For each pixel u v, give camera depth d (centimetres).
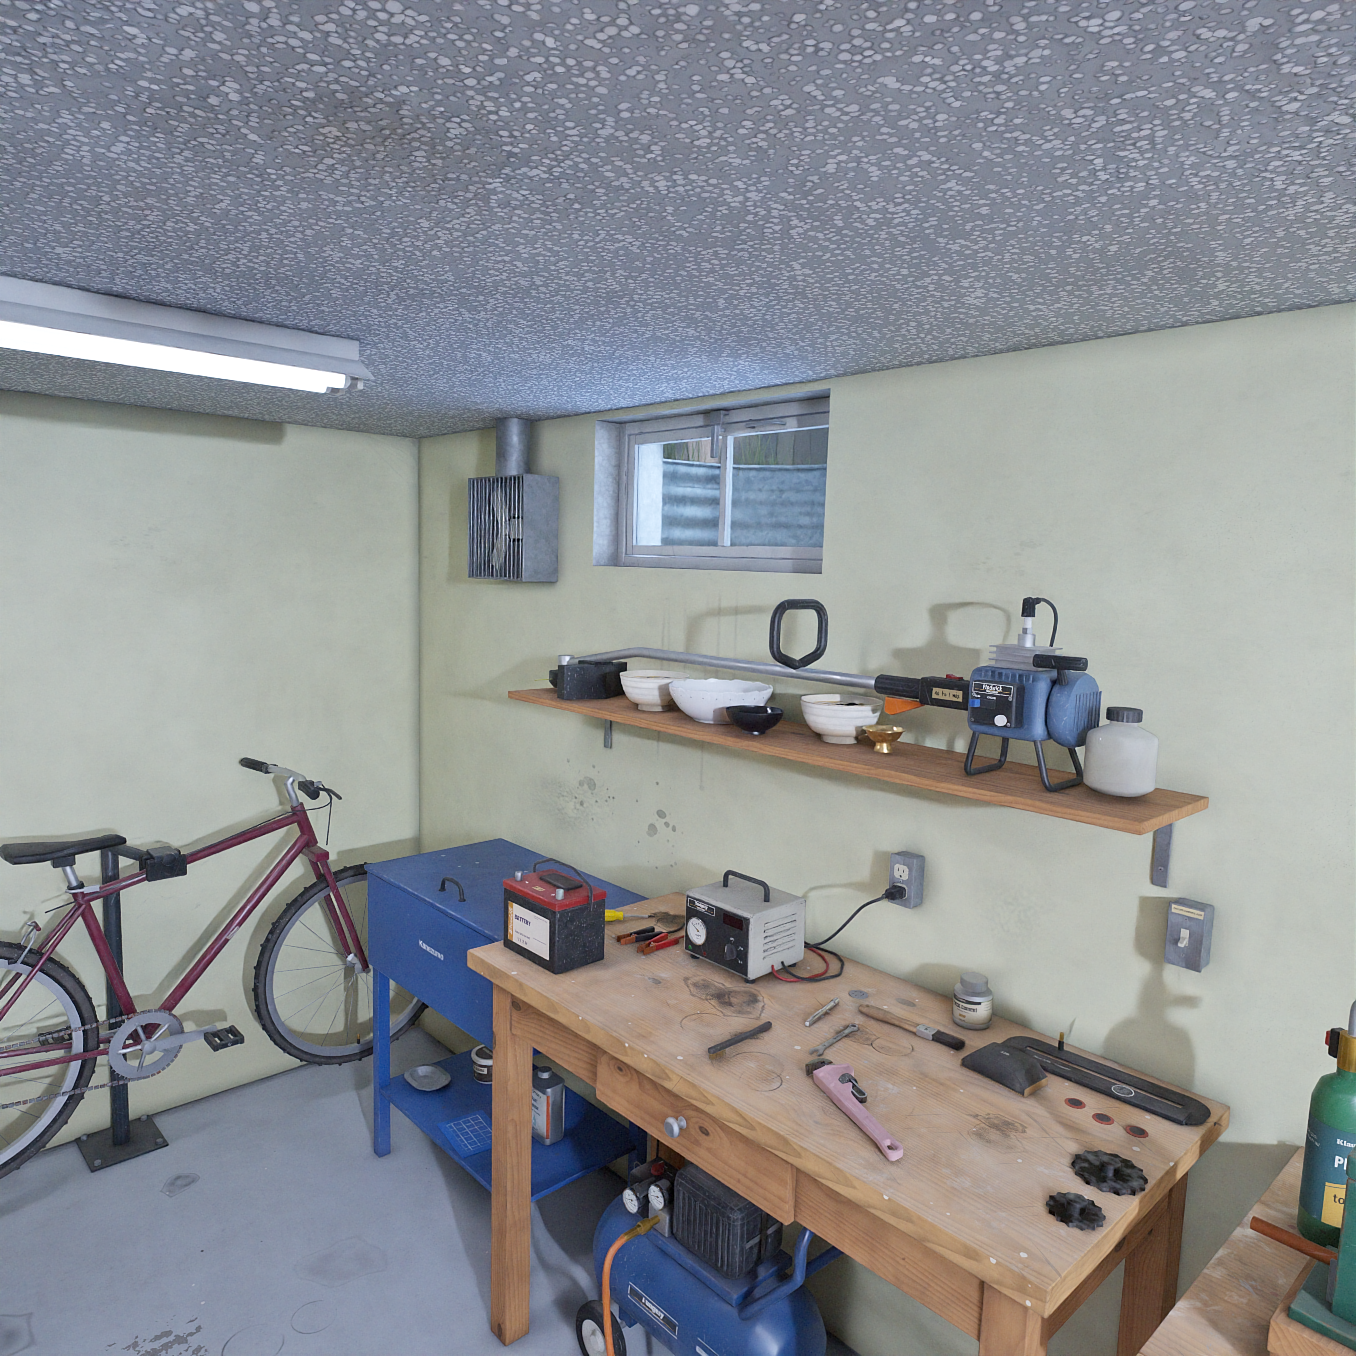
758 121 88.8
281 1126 299.3
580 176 102.8
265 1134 295.0
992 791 155.5
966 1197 133.3
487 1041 233.8
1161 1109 155.1
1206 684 157.7
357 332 178.6
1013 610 181.4
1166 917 164.5
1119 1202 133.2
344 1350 216.0
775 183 103.1
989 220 112.1
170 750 296.0
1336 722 144.9
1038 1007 182.5
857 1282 218.4
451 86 83.9
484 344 185.5
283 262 136.6
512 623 303.6
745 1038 173.9
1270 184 99.5
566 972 202.1
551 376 216.0
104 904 277.7
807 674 196.5
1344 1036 126.5
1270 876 152.6
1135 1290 161.1
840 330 166.2
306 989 333.6
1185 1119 152.8
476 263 134.4
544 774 295.8
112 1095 284.7
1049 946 180.2
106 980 280.8
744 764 234.3
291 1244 248.5
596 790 277.4
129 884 260.4
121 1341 216.6
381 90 85.0
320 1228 254.7
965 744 190.4
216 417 294.6
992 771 171.1
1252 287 134.8
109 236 127.4
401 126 92.1
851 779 211.2
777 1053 171.1
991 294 142.0
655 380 217.1
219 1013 314.5
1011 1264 120.6
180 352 163.5
